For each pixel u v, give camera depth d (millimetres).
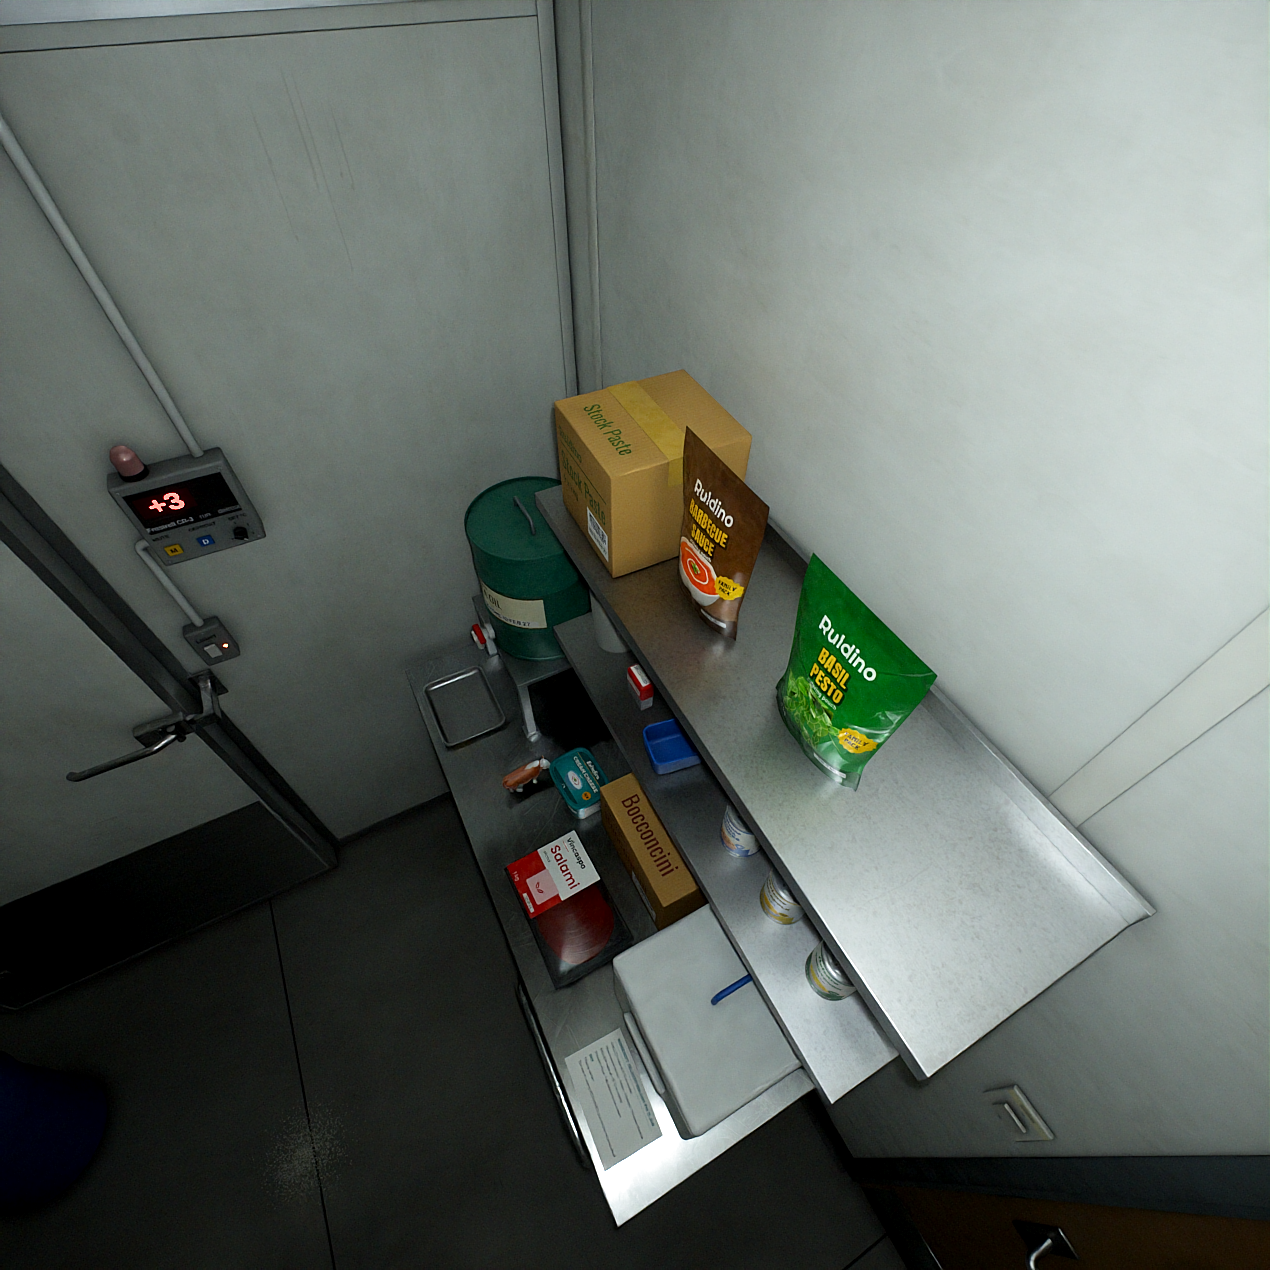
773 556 1030
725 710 848
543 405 1577
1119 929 683
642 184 1025
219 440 1285
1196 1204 755
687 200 938
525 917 1500
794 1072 1319
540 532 1443
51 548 1261
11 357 1049
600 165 1118
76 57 868
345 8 954
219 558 1457
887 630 622
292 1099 2009
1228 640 519
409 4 983
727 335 969
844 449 834
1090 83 469
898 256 662
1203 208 439
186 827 1896
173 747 1662
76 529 1274
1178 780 598
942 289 631
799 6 660
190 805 1840
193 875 2065
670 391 977
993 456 647
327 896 2391
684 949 1201
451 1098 2016
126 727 1551
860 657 661
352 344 1277
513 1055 2089
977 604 732
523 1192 1879
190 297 1105
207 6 889
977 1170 1198
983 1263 1341
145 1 861
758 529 764
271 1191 1873
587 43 1014
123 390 1152
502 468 1649
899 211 642
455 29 1027
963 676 791
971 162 564
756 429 990
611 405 951
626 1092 1293
